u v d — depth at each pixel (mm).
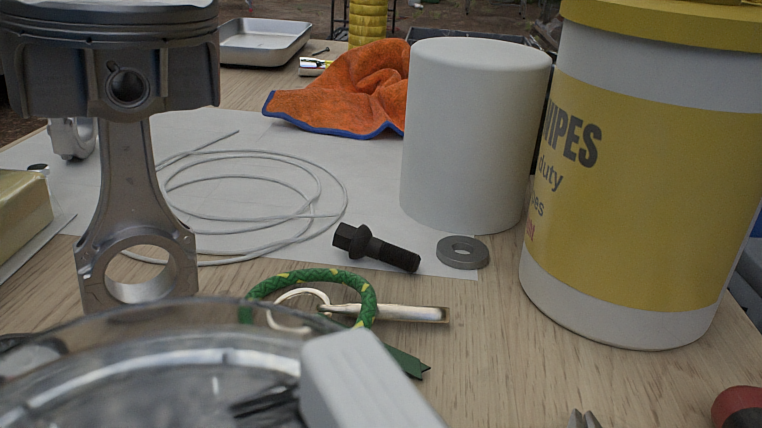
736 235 283
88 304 289
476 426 260
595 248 296
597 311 309
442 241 397
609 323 308
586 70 275
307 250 387
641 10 242
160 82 237
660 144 259
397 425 70
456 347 308
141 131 272
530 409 271
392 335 314
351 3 845
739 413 245
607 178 279
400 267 366
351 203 455
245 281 351
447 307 318
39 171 416
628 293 296
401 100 606
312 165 519
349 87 691
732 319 346
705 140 252
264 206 441
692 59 240
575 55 282
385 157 547
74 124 470
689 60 241
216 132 580
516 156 399
